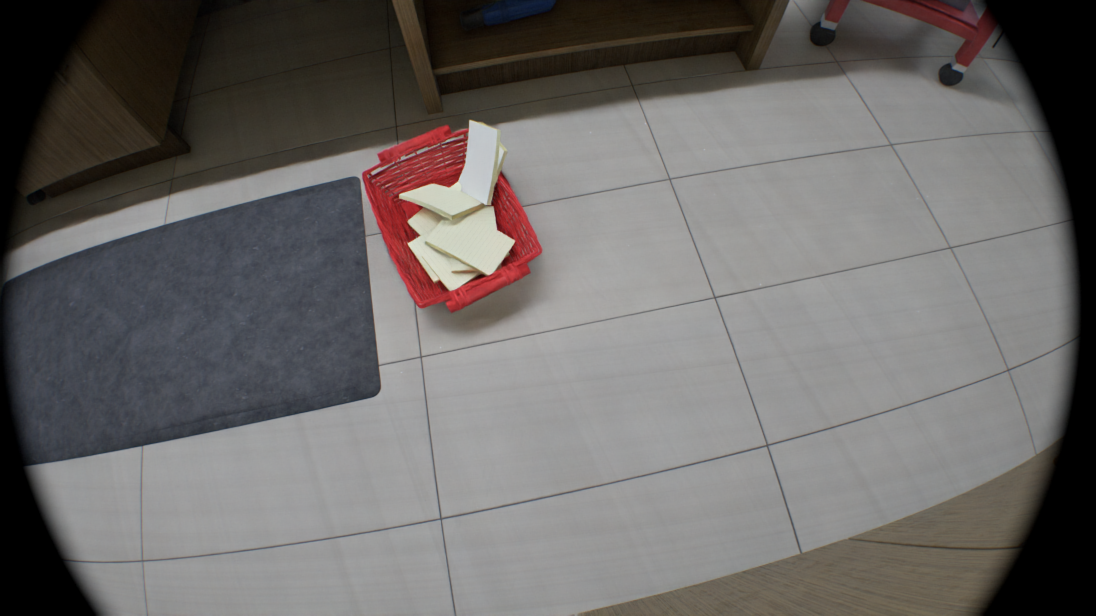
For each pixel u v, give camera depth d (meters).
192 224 1.070
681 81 1.199
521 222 0.946
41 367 0.939
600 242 1.025
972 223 1.024
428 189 1.022
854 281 0.974
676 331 0.944
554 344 0.940
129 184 1.134
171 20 1.112
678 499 0.826
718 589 0.621
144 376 0.928
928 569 0.439
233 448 0.875
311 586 0.781
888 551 0.555
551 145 1.127
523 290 0.986
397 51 1.271
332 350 0.940
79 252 1.058
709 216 1.042
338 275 1.004
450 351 0.942
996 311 0.938
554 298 0.977
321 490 0.844
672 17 1.128
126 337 0.963
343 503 0.836
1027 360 0.892
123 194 1.124
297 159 1.136
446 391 0.909
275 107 1.209
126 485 0.847
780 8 1.032
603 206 1.059
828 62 1.229
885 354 0.912
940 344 0.915
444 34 1.121
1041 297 0.947
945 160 1.096
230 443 0.879
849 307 0.952
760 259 0.999
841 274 0.981
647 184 1.079
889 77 1.207
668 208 1.053
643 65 1.223
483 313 0.969
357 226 1.052
